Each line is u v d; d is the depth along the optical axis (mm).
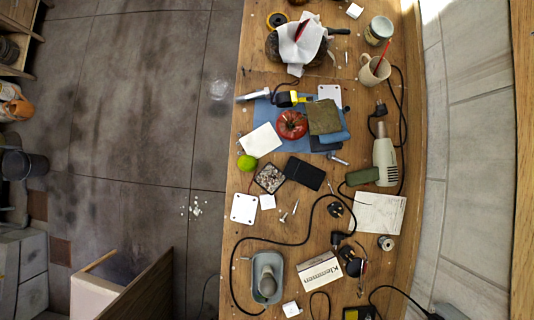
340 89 647
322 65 652
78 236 1479
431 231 542
